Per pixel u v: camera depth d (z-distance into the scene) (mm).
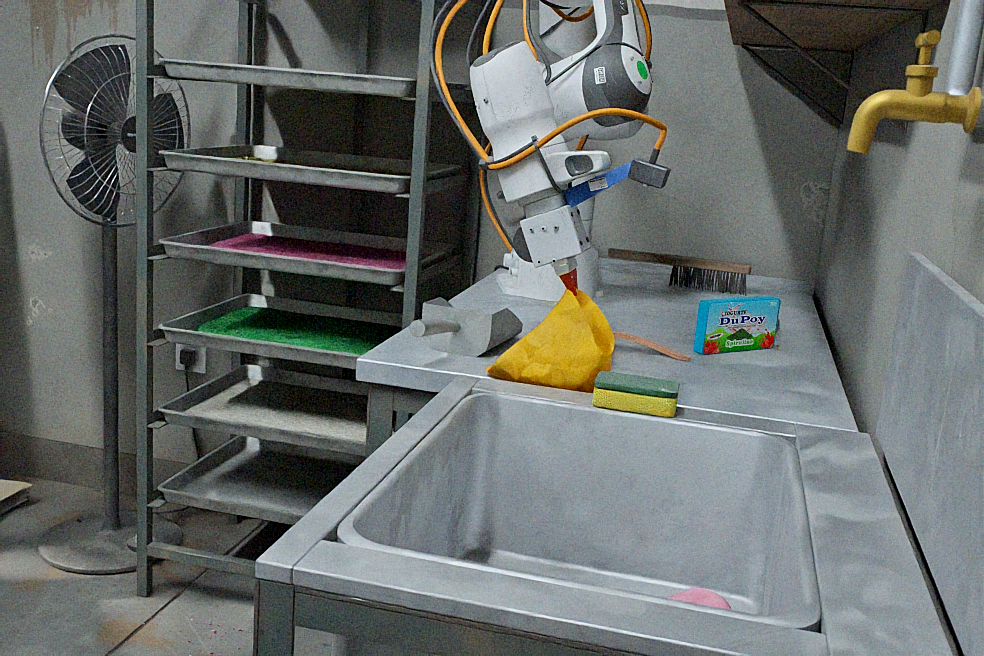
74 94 2119
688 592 1038
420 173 1888
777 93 2153
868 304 1374
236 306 2423
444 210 2381
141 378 2124
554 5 1389
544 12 1627
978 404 692
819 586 729
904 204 1194
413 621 677
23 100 2586
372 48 2342
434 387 1277
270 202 2482
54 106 2568
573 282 1219
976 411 694
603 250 2311
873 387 1238
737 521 1085
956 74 875
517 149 1173
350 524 764
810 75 2130
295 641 2113
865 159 1622
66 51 2529
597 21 1234
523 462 1130
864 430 1262
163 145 2335
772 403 1246
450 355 1346
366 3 2286
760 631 657
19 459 2821
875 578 746
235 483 2333
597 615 660
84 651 2019
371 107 2372
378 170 2316
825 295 1968
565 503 1128
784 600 838
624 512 1114
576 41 1625
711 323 1450
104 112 2132
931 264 952
